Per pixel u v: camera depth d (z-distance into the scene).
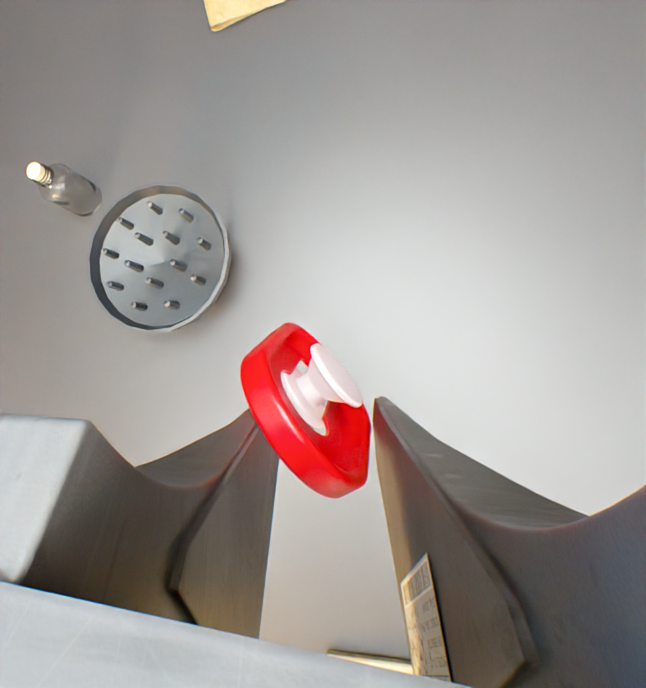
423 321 0.397
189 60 0.521
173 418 0.481
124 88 0.553
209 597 0.066
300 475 0.097
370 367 0.410
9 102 0.629
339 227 0.434
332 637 0.399
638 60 0.357
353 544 0.400
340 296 0.427
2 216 0.611
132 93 0.548
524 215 0.376
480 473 0.074
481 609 0.052
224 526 0.074
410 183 0.414
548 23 0.384
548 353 0.360
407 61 0.426
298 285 0.444
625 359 0.341
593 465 0.342
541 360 0.361
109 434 0.510
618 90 0.360
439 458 0.081
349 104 0.443
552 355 0.359
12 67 0.634
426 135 0.412
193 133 0.508
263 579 0.111
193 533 0.060
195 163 0.503
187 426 0.474
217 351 0.470
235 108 0.491
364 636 0.389
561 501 0.347
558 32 0.380
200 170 0.500
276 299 0.451
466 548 0.056
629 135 0.354
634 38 0.360
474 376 0.378
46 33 0.615
